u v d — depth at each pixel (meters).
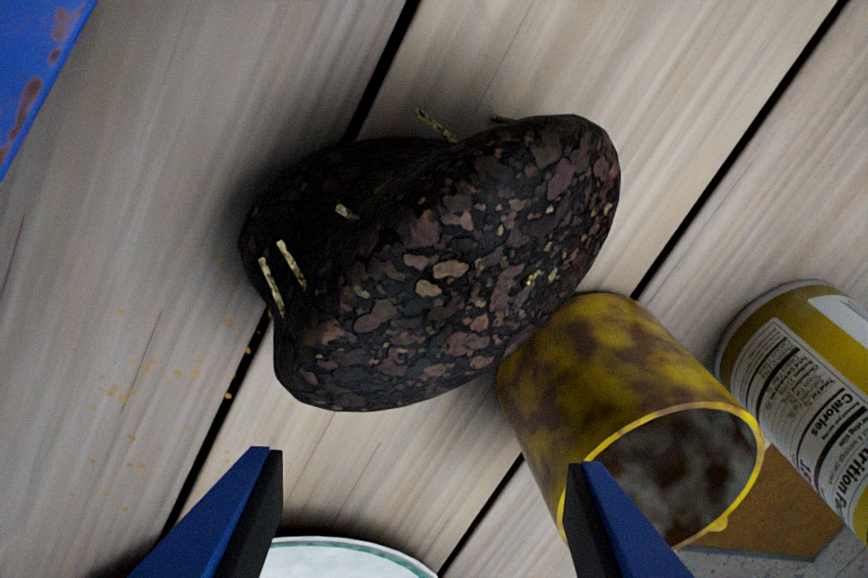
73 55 0.216
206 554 0.082
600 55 0.261
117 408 0.287
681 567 0.084
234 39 0.226
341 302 0.196
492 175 0.183
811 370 0.311
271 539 0.105
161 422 0.296
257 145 0.245
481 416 0.344
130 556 0.332
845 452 0.288
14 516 0.303
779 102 0.292
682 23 0.263
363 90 0.245
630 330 0.290
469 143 0.190
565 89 0.264
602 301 0.309
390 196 0.192
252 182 0.252
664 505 0.312
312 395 0.217
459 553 0.396
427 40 0.242
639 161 0.290
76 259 0.250
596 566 0.091
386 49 0.252
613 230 0.305
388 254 0.187
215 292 0.271
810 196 0.322
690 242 0.319
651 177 0.295
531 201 0.190
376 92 0.249
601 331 0.291
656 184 0.298
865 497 0.279
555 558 0.421
